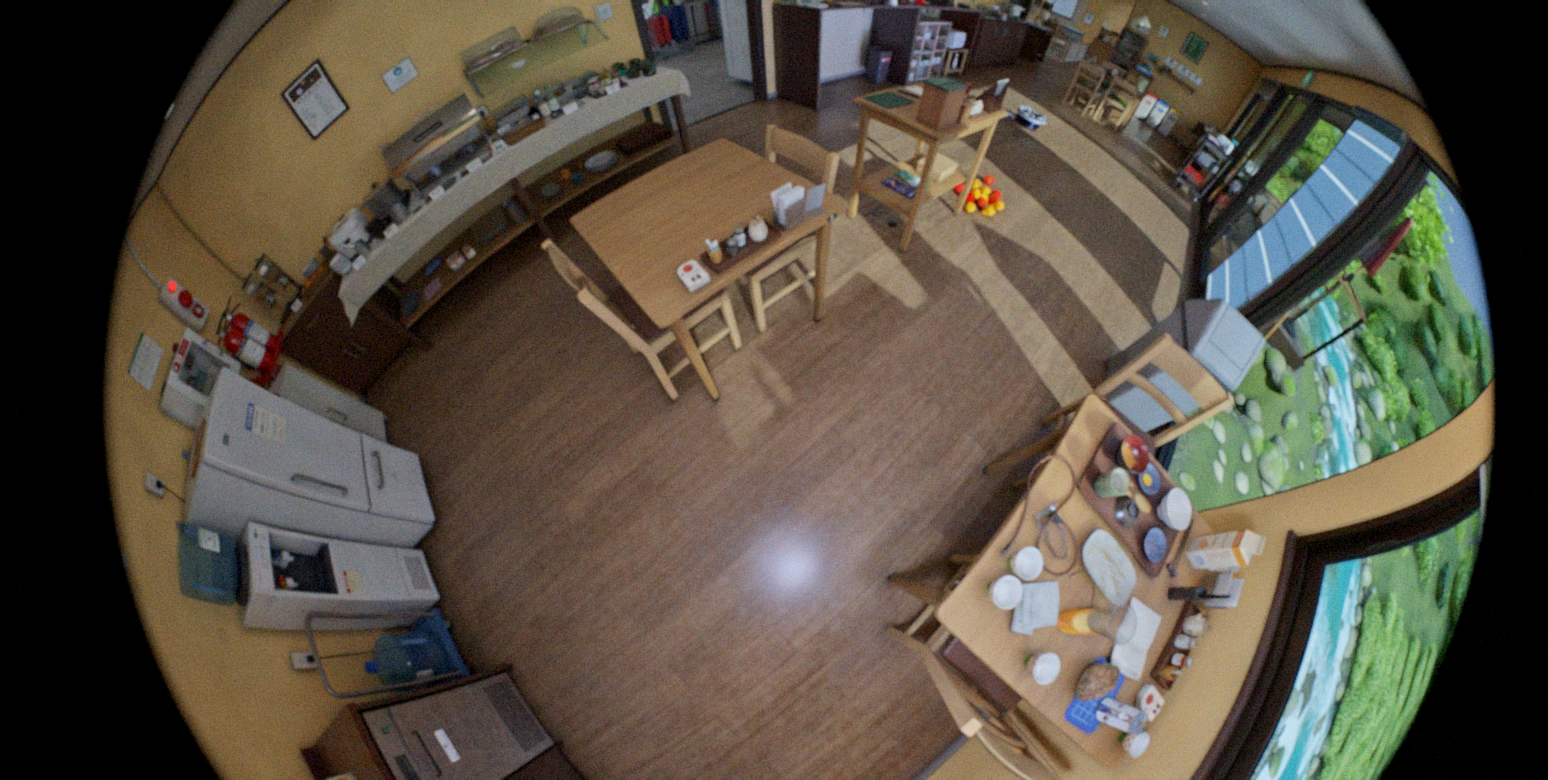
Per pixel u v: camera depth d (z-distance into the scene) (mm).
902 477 1476
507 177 1496
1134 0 3313
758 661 1181
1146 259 2131
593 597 1259
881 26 2751
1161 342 858
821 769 987
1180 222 2473
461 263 1735
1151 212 2465
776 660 1183
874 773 972
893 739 1035
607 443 1536
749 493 1453
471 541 1316
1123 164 2868
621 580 1295
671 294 972
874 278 1913
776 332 1766
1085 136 3077
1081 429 803
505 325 1831
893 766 982
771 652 1196
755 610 1264
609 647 1177
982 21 3052
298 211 792
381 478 1040
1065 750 623
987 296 1878
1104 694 505
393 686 588
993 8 3095
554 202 1929
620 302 1305
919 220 2133
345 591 672
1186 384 876
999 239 2088
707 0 3714
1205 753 271
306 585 541
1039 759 515
